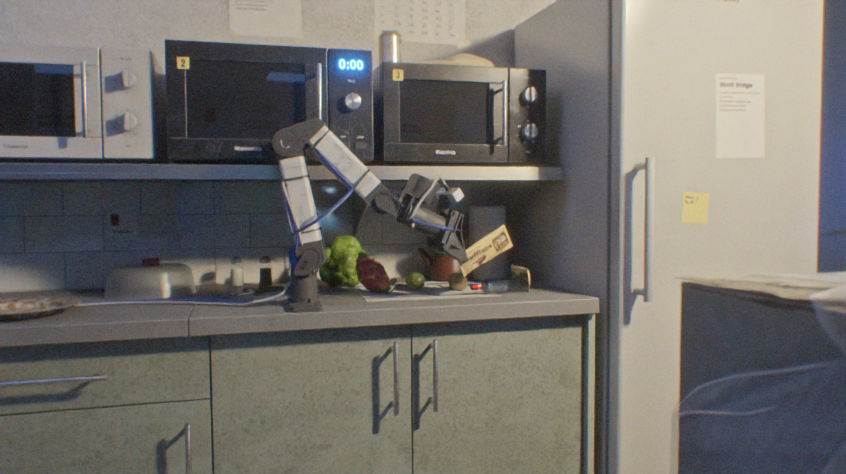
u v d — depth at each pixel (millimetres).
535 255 2070
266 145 1616
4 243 1834
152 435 1424
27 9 1829
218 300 1611
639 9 1595
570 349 1681
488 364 1623
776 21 1702
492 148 1804
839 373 745
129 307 1548
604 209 1678
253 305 1567
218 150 1586
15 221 1839
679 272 1662
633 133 1608
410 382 1572
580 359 1690
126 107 1555
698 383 979
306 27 2033
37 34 1839
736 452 906
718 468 941
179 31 1937
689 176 1656
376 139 1805
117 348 1396
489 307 1573
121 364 1400
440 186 2162
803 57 1730
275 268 2034
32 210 1848
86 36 1872
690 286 992
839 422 747
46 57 1505
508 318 1631
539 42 2011
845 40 2586
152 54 1575
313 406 1514
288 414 1499
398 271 2138
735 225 1700
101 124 1547
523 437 1659
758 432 856
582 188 1782
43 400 1363
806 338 789
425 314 1532
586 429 1690
